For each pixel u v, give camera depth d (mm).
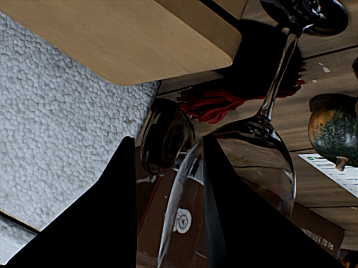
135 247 207
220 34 506
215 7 512
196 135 948
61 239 163
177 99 840
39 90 747
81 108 767
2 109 727
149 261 961
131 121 793
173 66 555
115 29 534
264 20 638
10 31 738
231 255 157
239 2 524
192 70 549
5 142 725
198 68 542
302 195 1005
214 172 191
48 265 153
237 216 170
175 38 513
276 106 784
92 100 774
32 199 733
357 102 596
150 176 983
